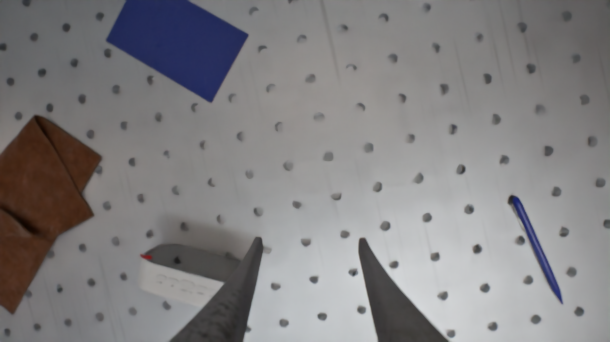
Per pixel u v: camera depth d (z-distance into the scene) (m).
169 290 0.351
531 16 0.372
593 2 0.365
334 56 0.397
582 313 0.383
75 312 0.448
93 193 0.437
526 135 0.379
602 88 0.368
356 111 0.409
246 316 0.115
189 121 0.419
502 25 0.376
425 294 0.399
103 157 0.433
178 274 0.349
